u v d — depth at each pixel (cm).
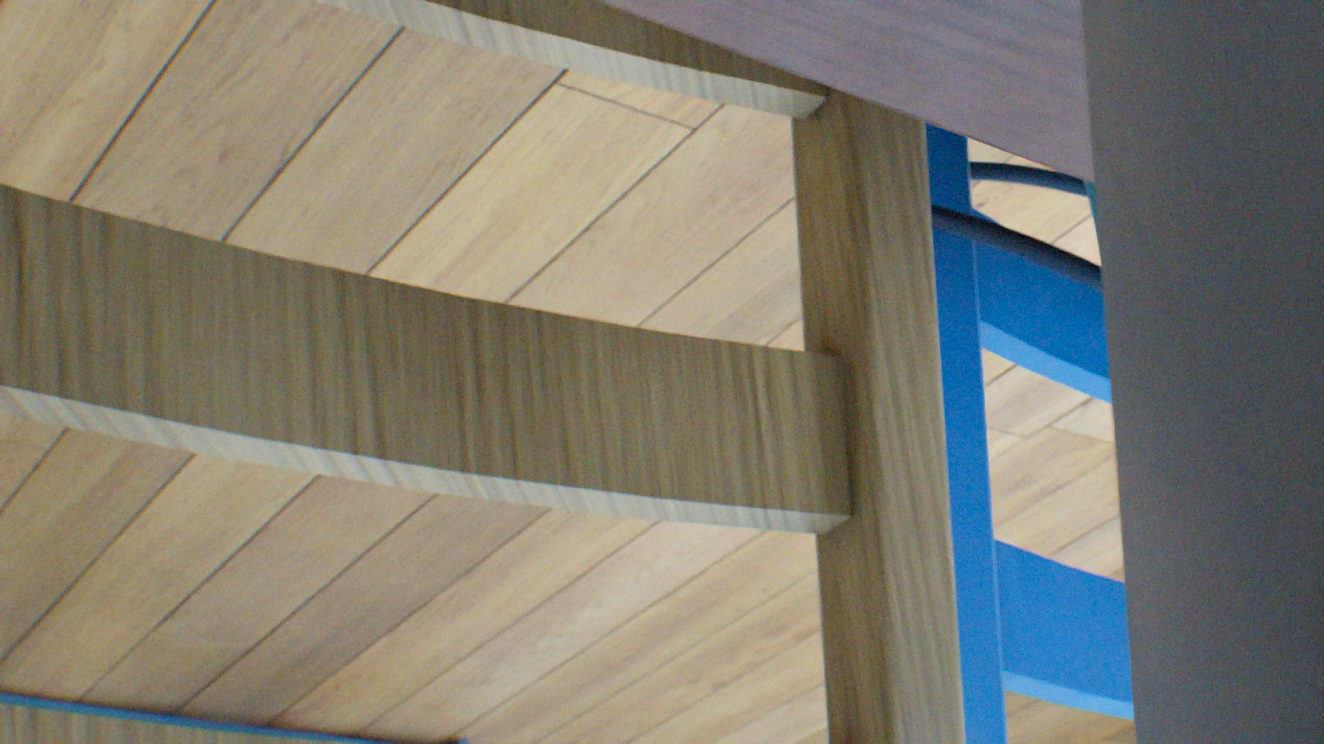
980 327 69.0
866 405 51.3
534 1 51.6
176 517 207.6
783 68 34.3
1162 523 5.9
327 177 160.2
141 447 193.3
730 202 173.4
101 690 246.2
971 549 62.3
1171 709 6.3
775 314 191.4
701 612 253.9
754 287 186.5
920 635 49.2
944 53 34.6
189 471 199.2
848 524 50.4
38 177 153.0
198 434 41.2
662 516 48.4
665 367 49.3
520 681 265.3
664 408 48.7
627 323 188.2
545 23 51.5
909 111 36.0
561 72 153.9
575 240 174.5
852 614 49.4
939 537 50.9
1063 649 65.9
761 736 301.7
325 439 42.8
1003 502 239.4
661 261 179.8
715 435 49.2
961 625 60.7
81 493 199.6
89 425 40.1
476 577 233.3
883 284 53.2
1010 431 222.6
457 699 267.7
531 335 47.3
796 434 50.5
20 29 137.9
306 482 205.4
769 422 50.2
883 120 55.7
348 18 143.8
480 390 45.9
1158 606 6.3
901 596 49.3
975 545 62.5
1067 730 325.4
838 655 49.4
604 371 48.2
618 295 183.6
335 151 157.4
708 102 160.4
